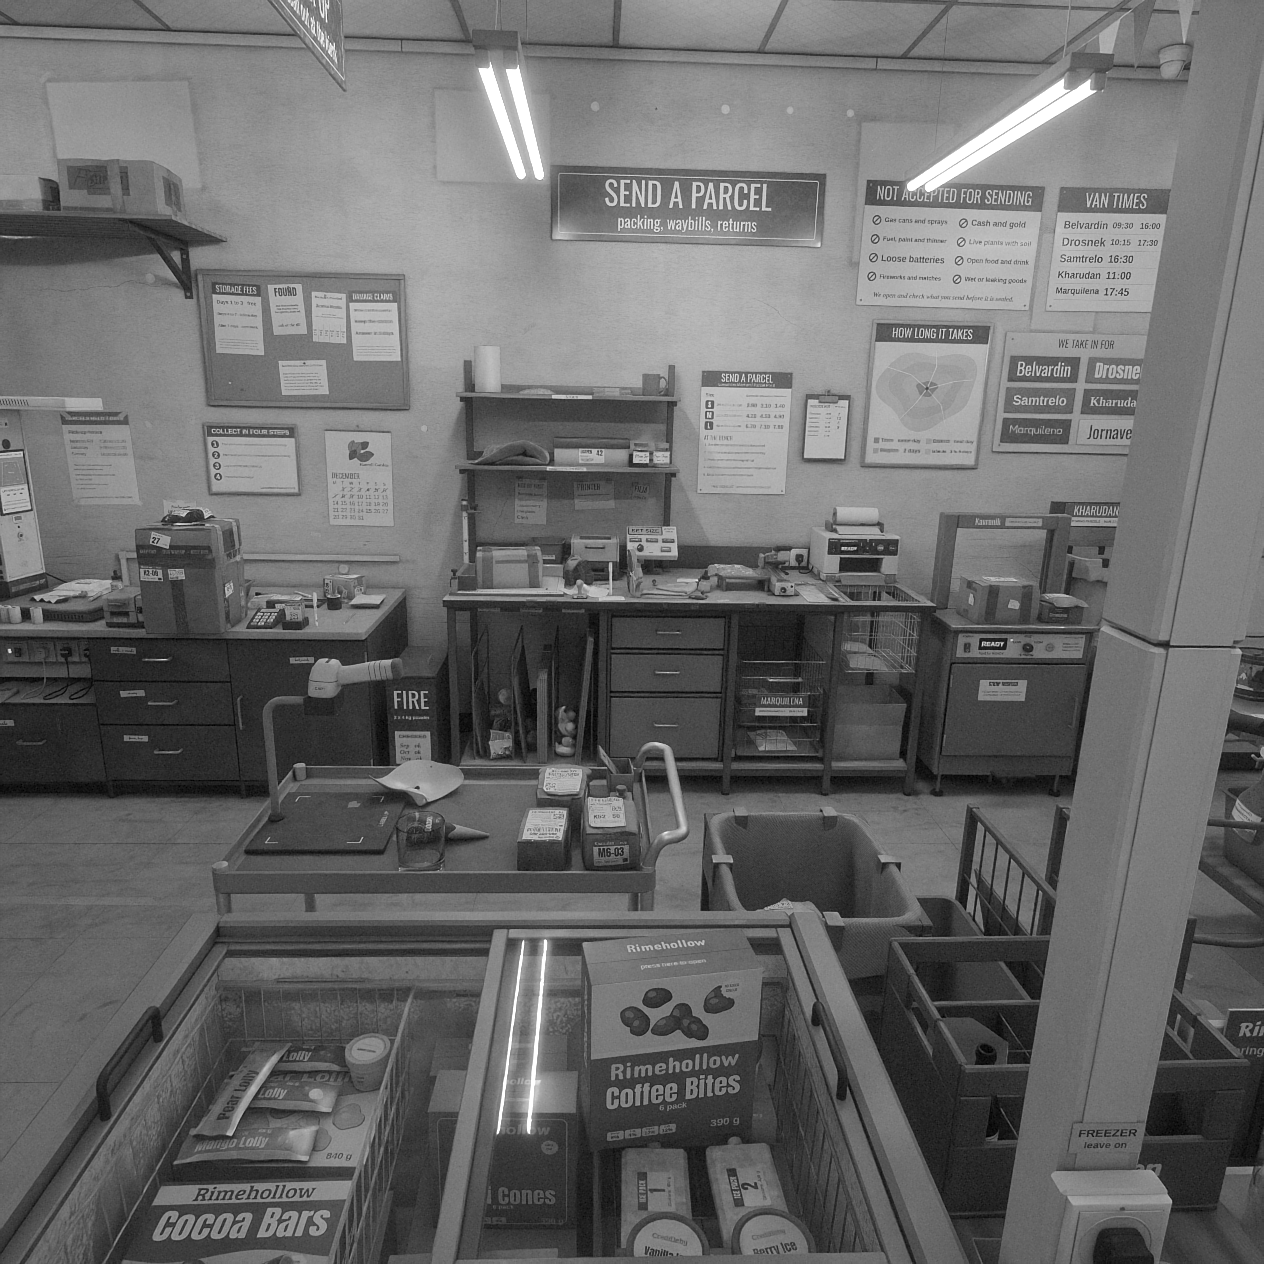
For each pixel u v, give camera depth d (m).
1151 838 0.671
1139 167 3.936
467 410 4.026
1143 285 4.059
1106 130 3.892
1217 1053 1.250
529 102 2.553
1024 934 1.785
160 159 3.783
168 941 2.747
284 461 4.115
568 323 4.013
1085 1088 0.729
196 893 3.009
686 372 4.087
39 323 3.931
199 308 3.940
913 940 1.459
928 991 2.099
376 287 3.934
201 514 3.450
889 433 4.184
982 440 4.217
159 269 3.893
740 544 4.301
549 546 4.012
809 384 4.121
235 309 3.934
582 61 3.748
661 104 3.801
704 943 1.014
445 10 3.407
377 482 4.159
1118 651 0.673
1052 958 0.764
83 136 3.750
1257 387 0.588
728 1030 0.985
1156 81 3.850
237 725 3.608
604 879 1.526
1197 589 0.622
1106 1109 0.734
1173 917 0.689
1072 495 4.301
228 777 3.664
